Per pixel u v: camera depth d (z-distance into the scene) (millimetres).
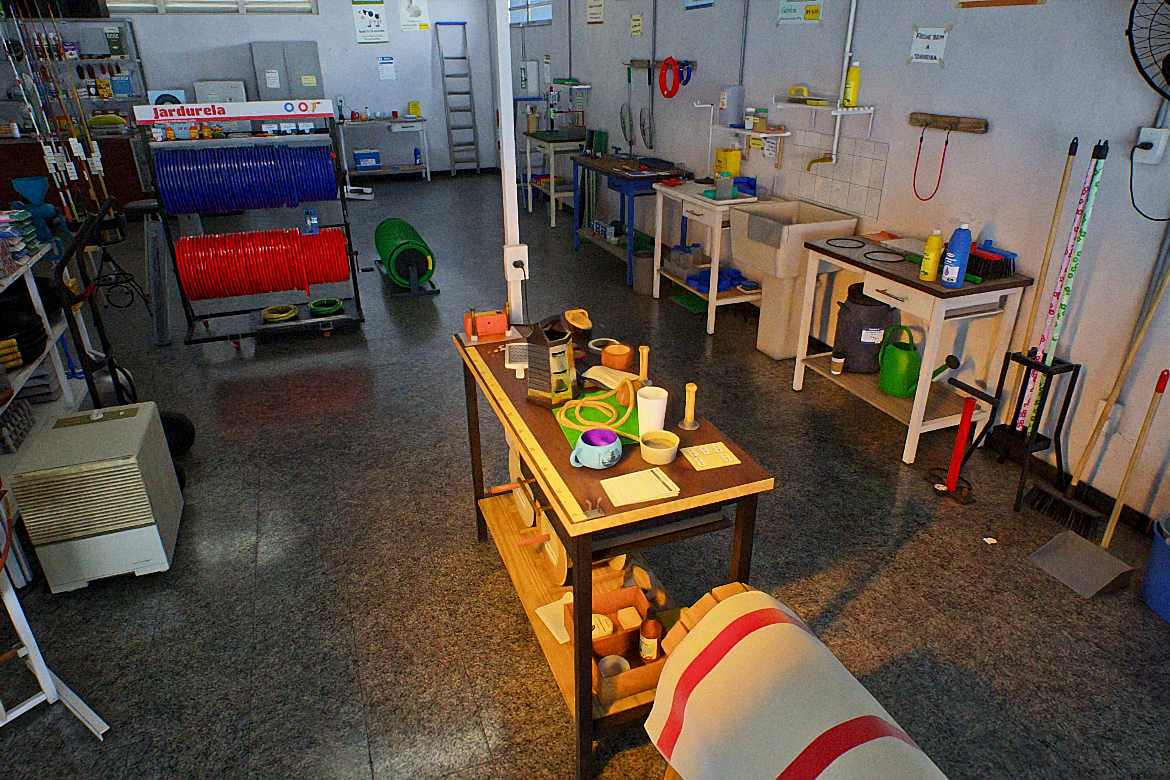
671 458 1736
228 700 2182
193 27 9248
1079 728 2061
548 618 2189
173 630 2447
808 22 4210
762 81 4702
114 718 2127
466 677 2252
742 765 1169
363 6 9813
